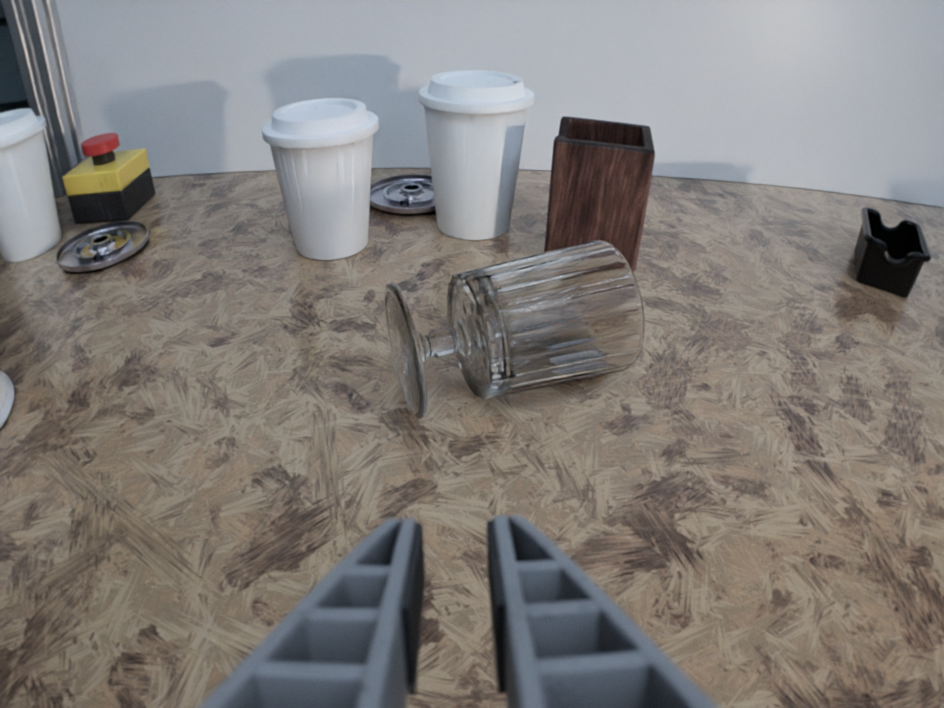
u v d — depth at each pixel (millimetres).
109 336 392
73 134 590
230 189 609
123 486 287
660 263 498
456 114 444
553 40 579
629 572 262
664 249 520
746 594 252
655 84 607
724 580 258
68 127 573
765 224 580
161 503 280
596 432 335
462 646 232
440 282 459
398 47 579
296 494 292
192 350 382
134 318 411
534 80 604
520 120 464
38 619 220
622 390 364
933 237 600
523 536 90
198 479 295
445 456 317
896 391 371
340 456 314
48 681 198
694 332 417
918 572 256
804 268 507
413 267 477
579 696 55
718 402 358
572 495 298
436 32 571
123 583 241
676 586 256
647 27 570
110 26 535
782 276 492
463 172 475
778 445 329
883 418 349
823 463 317
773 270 500
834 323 436
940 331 436
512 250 505
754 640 233
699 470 313
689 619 243
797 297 465
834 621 238
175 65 571
